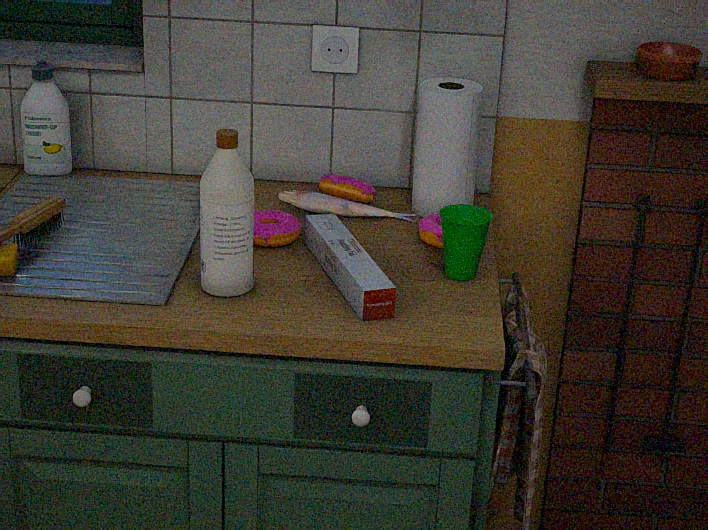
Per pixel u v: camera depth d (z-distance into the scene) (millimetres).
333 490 1889
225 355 1810
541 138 2283
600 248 2328
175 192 2240
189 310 1830
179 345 1788
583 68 2225
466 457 1852
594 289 2364
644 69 2125
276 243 2043
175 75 2271
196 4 2215
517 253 2379
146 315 1810
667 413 2434
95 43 2378
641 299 2368
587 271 2349
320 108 2279
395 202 2268
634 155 2250
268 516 1919
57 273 1909
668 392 2445
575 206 2332
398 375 1797
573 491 2551
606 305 2376
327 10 2204
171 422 1854
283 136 2305
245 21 2222
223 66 2258
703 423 2475
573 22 2193
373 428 1835
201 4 2215
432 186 2174
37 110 2229
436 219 2104
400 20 2203
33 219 1978
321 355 1779
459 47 2216
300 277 1952
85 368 1826
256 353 1785
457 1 2183
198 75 2268
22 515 1949
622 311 2379
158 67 2267
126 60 2282
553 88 2243
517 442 2129
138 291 1854
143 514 1927
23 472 1916
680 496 2540
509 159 2303
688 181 2265
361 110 2275
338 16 2207
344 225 2156
